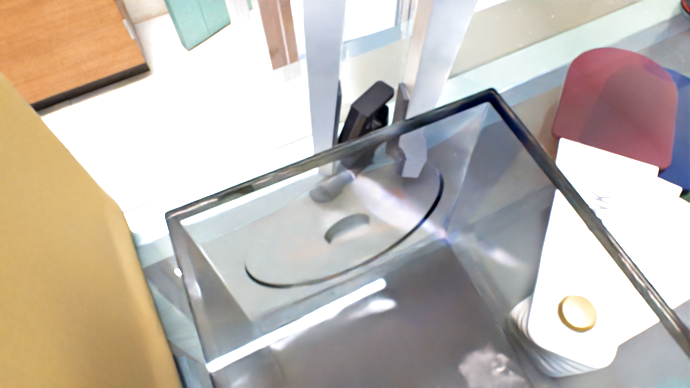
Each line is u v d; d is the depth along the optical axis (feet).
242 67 4.810
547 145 1.171
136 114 4.538
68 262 0.352
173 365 0.483
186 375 1.092
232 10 3.349
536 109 0.987
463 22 0.457
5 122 0.359
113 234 0.513
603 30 0.792
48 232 0.341
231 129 0.706
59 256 0.341
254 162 0.676
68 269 0.346
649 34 0.812
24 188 0.336
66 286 0.328
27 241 0.302
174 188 0.658
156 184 0.661
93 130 4.455
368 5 5.233
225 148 0.689
